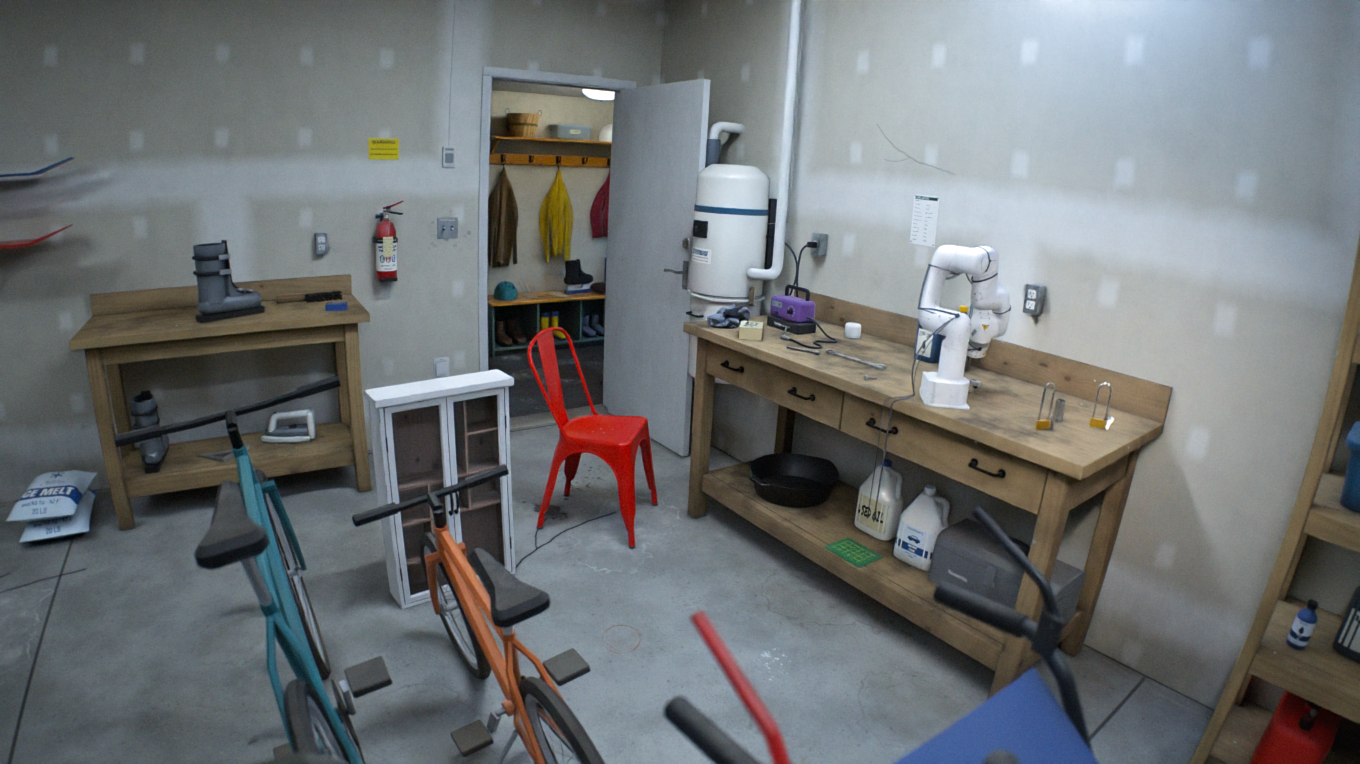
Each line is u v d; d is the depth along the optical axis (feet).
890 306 9.687
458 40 11.167
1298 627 4.759
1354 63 4.698
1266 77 5.394
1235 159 5.786
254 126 9.590
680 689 6.810
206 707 5.546
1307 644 4.819
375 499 10.219
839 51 9.841
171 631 6.481
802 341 9.269
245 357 10.340
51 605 6.356
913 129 8.990
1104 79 6.777
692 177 11.665
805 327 9.676
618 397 14.440
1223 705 4.999
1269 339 5.726
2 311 7.820
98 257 8.593
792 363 8.252
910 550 8.051
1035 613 6.074
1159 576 6.806
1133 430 6.380
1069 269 7.459
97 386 7.698
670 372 12.805
